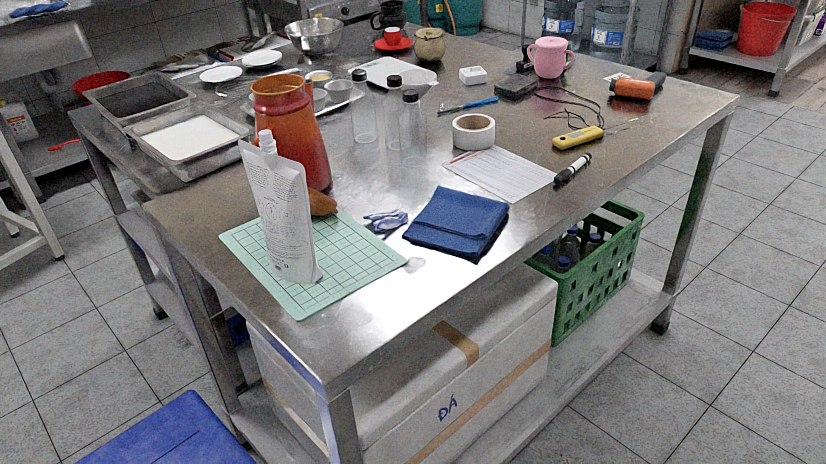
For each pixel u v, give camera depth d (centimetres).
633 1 322.0
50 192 291.2
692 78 366.5
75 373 194.1
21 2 286.4
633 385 179.0
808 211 247.0
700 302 206.4
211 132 142.8
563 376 160.8
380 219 106.9
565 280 154.2
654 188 267.1
